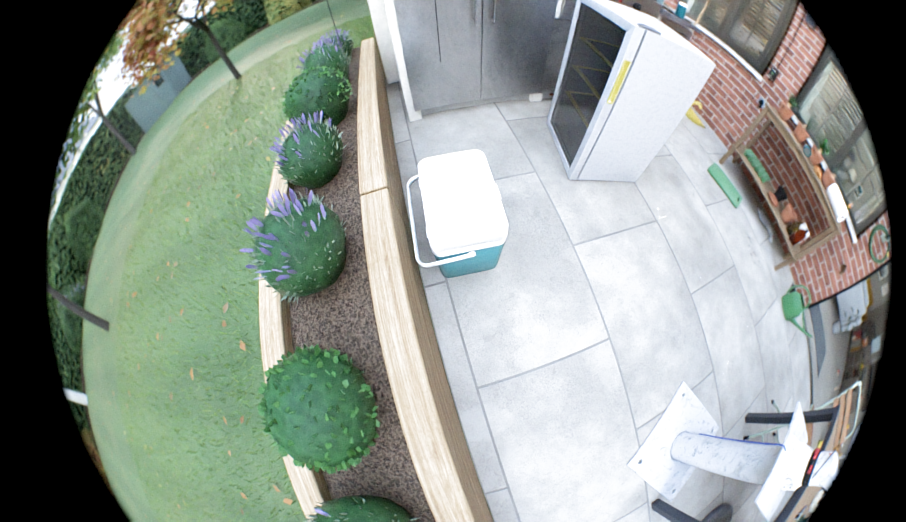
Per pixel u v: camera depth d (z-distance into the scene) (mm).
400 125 1409
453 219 766
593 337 957
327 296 668
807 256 794
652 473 698
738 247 1101
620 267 1064
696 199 1224
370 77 1015
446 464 476
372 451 519
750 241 1120
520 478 761
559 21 912
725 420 737
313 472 453
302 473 442
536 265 1072
